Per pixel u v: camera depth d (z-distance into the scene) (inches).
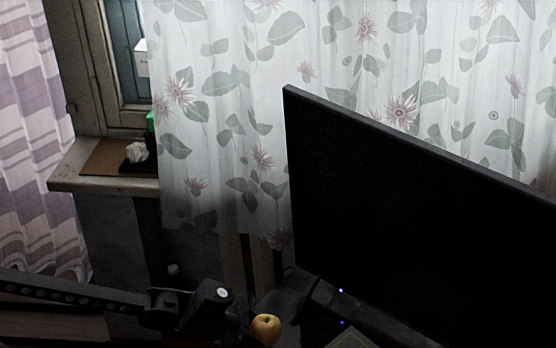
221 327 69.06
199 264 109.86
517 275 66.39
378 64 79.71
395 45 76.09
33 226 116.54
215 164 87.13
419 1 74.11
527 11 74.89
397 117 80.49
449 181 65.89
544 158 85.88
